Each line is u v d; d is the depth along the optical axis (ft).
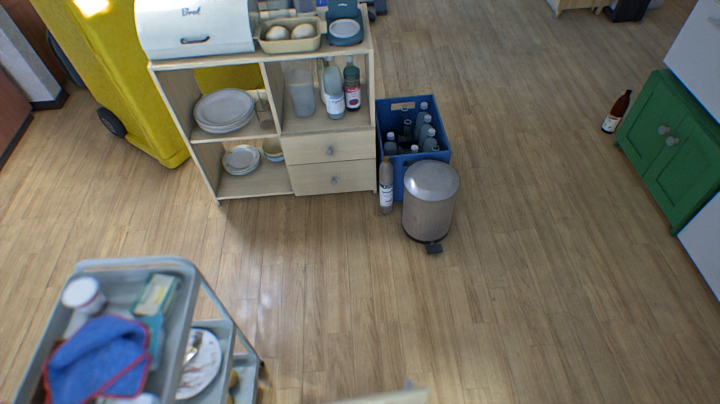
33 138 8.225
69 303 3.020
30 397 2.726
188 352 3.993
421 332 5.434
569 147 7.331
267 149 7.137
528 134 7.583
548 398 4.875
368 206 6.754
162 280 3.244
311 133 5.775
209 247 6.422
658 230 6.197
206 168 6.414
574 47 9.179
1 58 7.857
